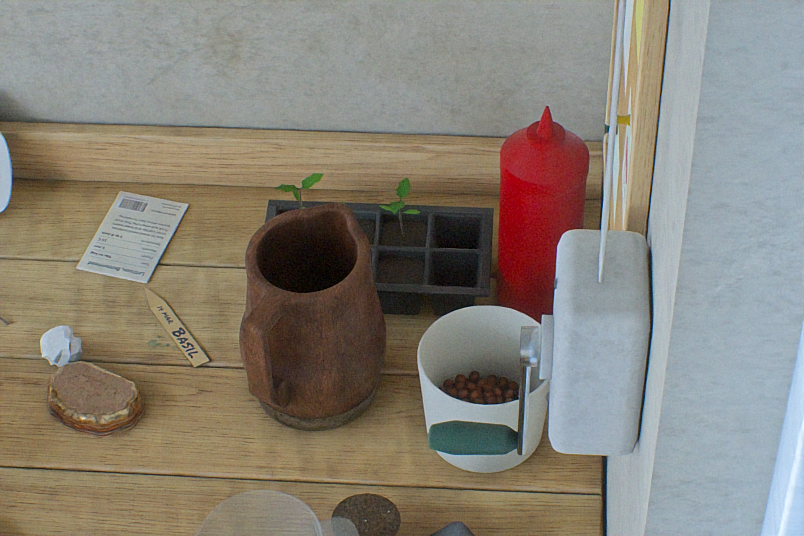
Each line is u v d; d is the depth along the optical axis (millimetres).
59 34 1922
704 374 1160
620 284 1287
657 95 1272
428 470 1762
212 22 1901
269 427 1798
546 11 1867
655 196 1299
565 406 1324
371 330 1740
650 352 1289
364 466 1766
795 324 1126
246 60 1932
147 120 1996
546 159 1755
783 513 1173
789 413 1165
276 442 1786
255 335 1657
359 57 1921
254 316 1663
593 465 1764
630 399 1316
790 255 1087
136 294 1918
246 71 1942
